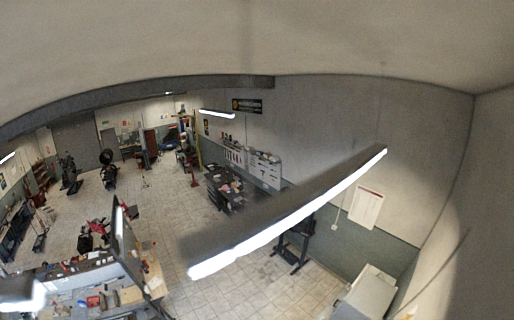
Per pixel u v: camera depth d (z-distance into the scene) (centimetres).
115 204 192.5
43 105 93.6
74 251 267.0
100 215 417.6
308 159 278.1
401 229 172.5
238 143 439.9
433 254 95.4
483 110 58.6
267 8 39.6
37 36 12.2
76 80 71.6
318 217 289.3
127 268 137.2
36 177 423.6
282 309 231.9
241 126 414.2
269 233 53.1
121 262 130.4
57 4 9.1
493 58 16.2
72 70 50.7
